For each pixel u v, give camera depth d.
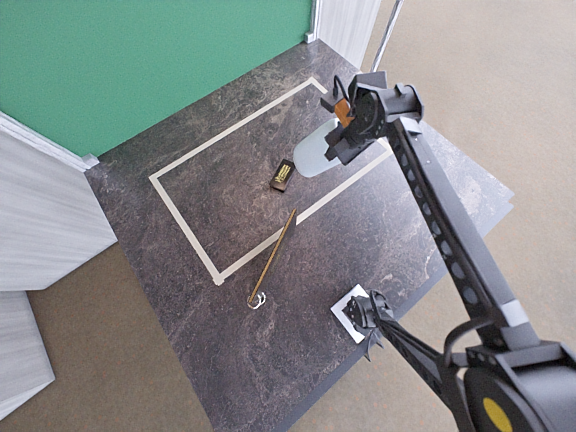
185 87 0.950
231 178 0.888
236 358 0.676
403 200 0.839
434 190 0.237
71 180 1.020
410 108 0.318
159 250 0.795
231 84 1.062
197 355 0.681
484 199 0.833
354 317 0.598
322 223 0.815
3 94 0.630
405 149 0.272
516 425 0.165
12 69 0.605
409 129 0.286
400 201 0.838
